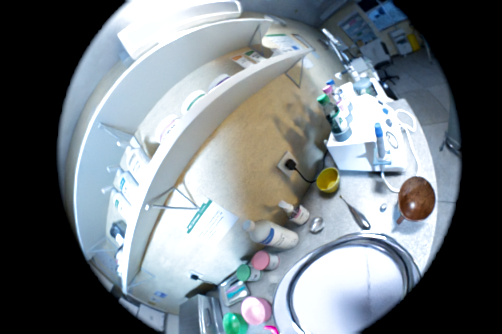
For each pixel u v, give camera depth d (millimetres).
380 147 130
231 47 341
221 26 168
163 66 157
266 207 423
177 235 266
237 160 388
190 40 149
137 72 85
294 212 356
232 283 250
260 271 265
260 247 404
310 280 97
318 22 1119
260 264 251
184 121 141
